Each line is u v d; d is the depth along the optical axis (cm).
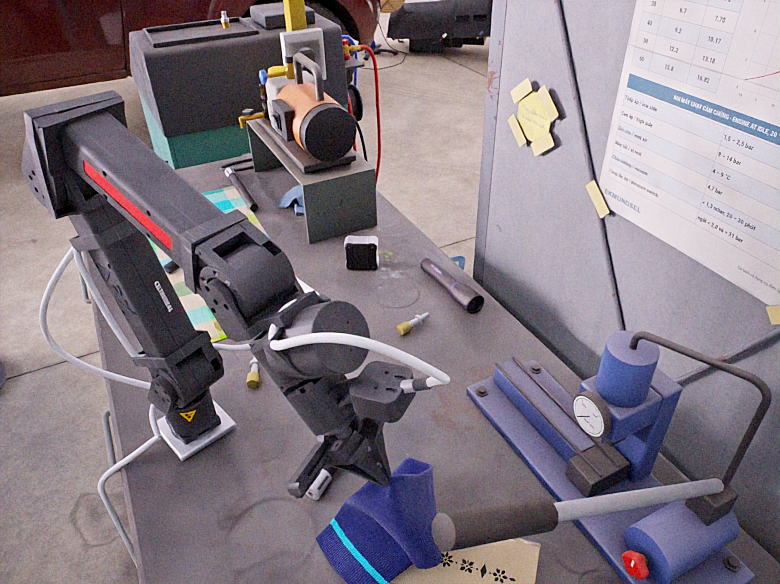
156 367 69.4
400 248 116.3
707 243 69.1
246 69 164.6
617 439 62.2
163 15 325.0
